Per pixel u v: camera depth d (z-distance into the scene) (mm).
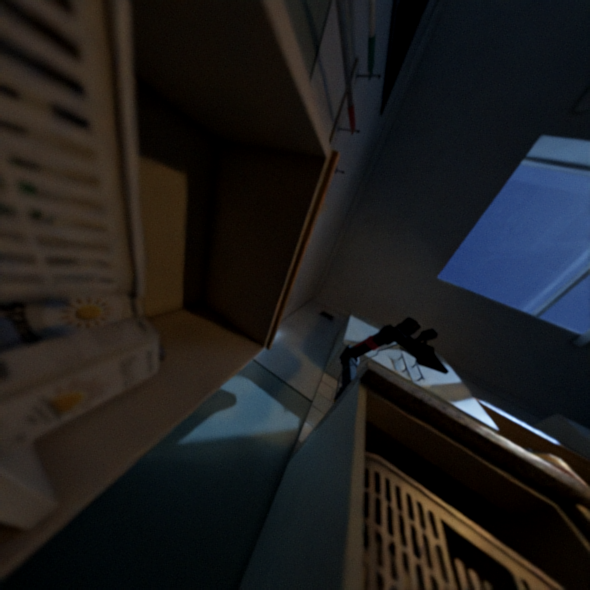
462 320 1621
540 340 1383
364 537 463
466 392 909
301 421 746
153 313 404
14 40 62
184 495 439
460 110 1246
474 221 1389
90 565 312
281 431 680
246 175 336
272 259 363
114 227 117
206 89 192
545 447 867
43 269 99
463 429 279
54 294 111
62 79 170
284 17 108
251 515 448
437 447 292
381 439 366
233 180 354
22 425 106
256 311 429
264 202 334
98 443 187
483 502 295
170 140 278
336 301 2215
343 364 738
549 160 1243
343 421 306
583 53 937
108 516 368
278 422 709
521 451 261
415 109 1364
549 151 1178
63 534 329
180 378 294
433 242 1567
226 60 143
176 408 250
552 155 1197
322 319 1833
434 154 1390
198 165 336
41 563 296
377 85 916
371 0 433
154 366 189
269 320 416
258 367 948
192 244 412
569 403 1393
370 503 197
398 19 991
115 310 234
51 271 102
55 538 322
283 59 126
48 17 65
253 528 428
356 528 151
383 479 220
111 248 121
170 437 540
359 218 1817
